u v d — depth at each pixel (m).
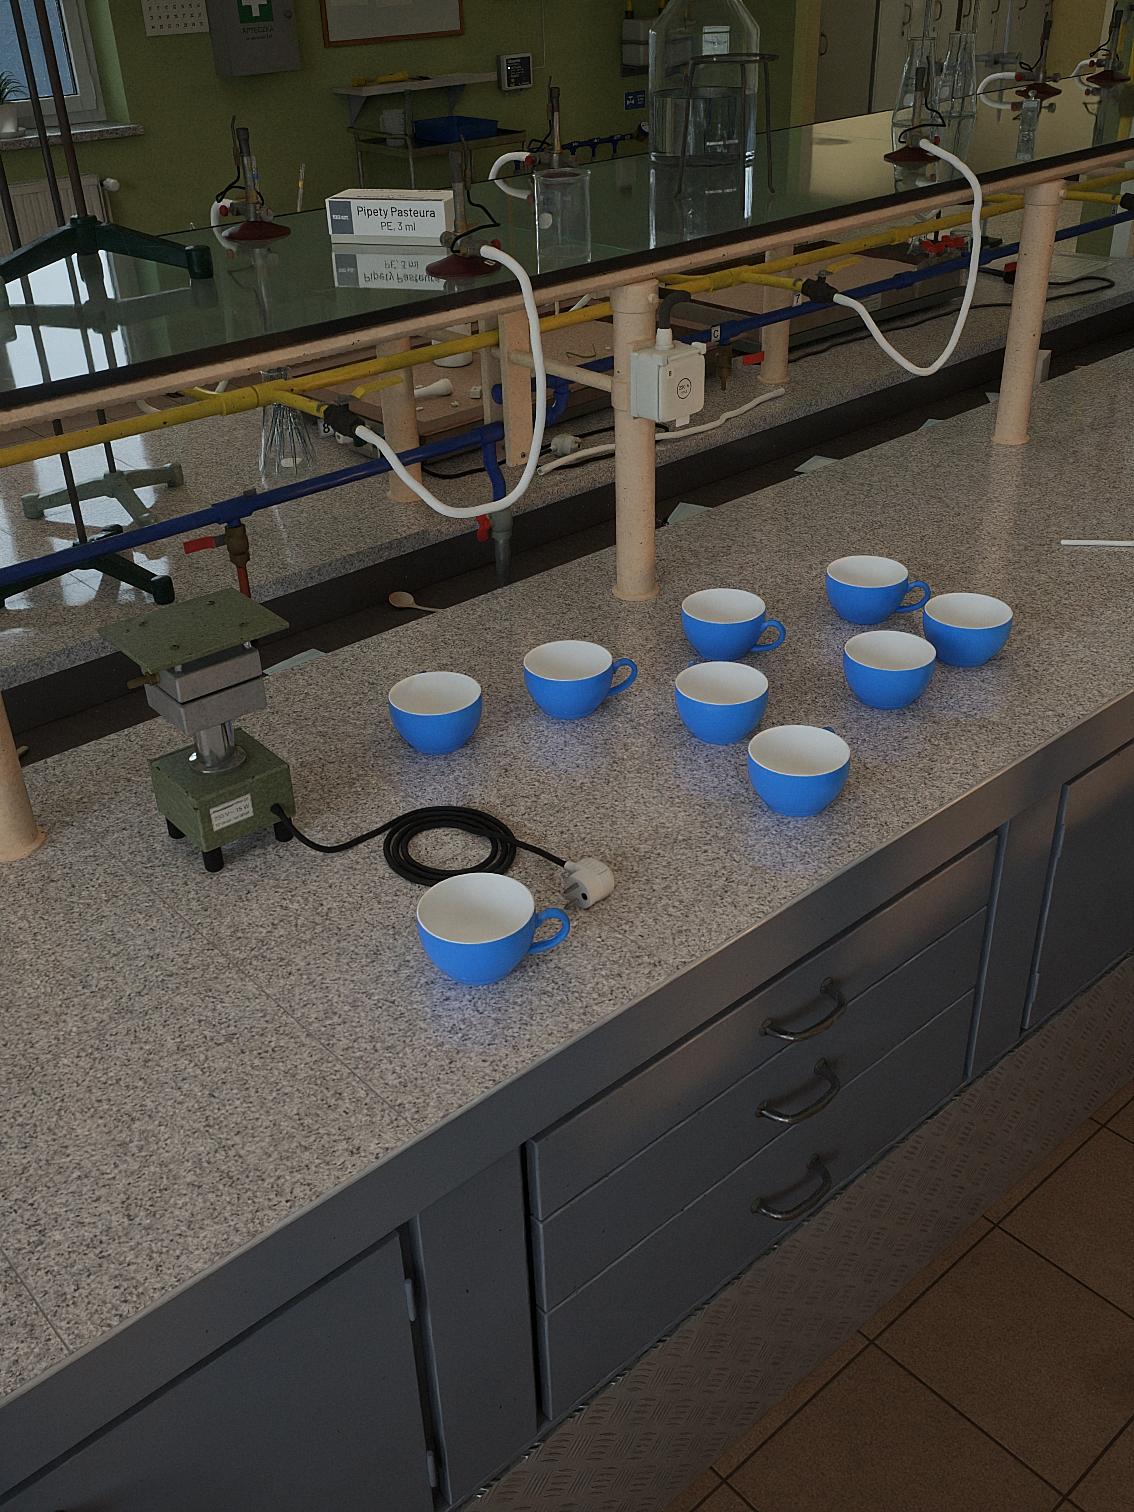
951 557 2.149
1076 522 2.252
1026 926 1.894
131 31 6.134
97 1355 1.011
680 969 1.336
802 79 7.696
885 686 1.714
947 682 1.808
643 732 1.722
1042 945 1.954
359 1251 1.165
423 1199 1.197
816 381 2.954
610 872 1.423
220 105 6.503
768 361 2.937
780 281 2.312
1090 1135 2.317
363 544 2.264
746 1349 1.793
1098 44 9.355
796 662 1.868
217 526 2.348
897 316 3.386
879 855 1.504
